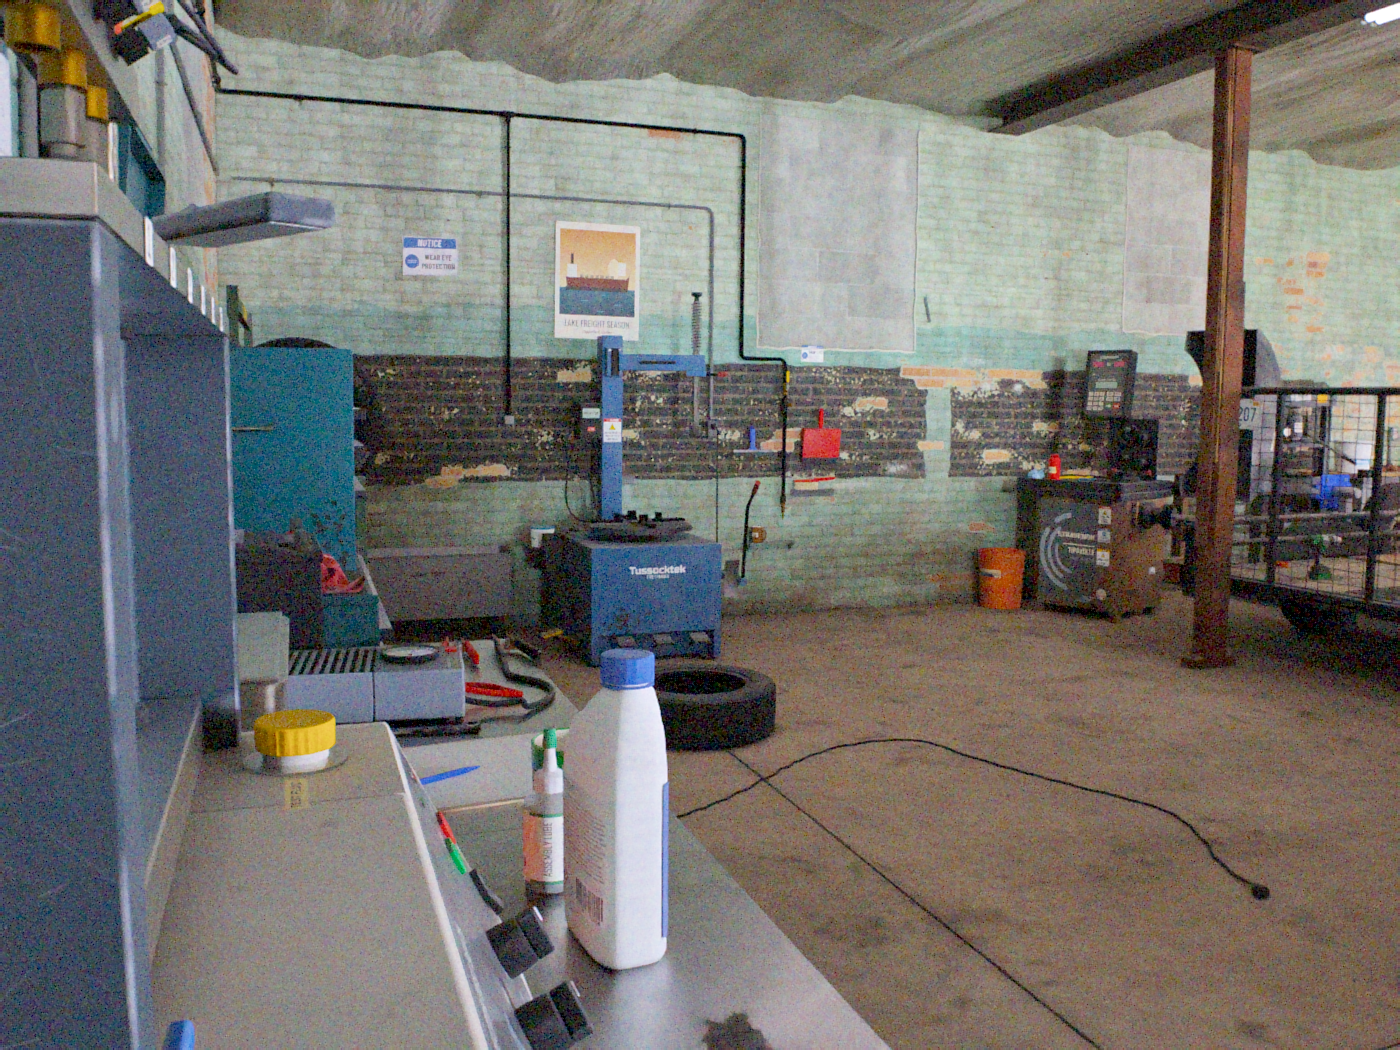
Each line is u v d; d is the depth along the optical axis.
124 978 0.249
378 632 1.991
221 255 5.971
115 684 0.244
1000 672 5.695
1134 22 5.689
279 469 2.274
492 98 6.355
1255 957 2.726
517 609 6.694
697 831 3.540
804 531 7.262
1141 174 7.858
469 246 6.398
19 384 0.231
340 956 0.438
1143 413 8.061
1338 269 8.551
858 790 3.933
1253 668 5.813
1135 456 7.380
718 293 6.919
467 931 0.539
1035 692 5.301
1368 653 6.183
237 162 5.948
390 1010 0.399
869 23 5.541
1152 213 7.920
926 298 7.381
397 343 6.317
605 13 5.570
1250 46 5.472
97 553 0.239
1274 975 2.636
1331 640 6.531
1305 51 5.972
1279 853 3.375
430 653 1.513
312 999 0.405
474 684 1.654
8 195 0.227
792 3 5.541
